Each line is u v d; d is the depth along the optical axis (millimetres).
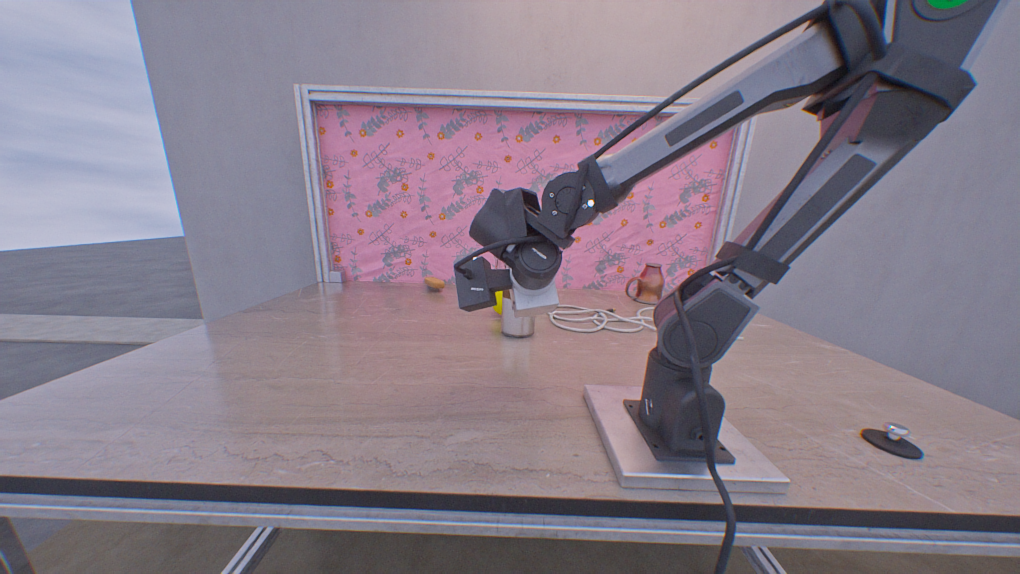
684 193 1013
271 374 483
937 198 1147
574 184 320
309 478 303
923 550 317
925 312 1264
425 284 1084
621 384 491
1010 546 314
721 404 306
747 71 263
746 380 517
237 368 496
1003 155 1112
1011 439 396
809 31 245
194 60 993
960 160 1114
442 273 1093
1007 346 1312
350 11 967
